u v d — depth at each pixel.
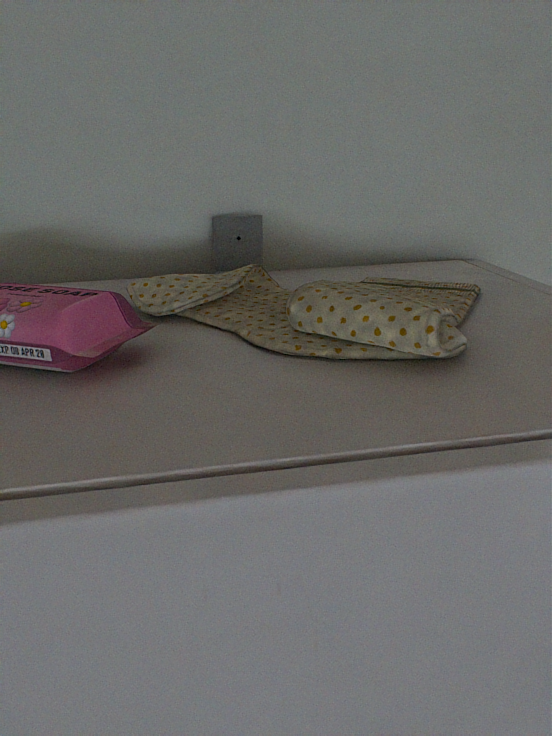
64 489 0.212
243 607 0.221
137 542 0.204
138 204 0.508
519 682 0.260
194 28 0.474
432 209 0.557
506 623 0.248
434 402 0.269
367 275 0.505
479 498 0.225
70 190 0.495
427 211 0.556
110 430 0.249
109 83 0.475
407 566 0.229
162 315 0.405
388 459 0.227
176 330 0.373
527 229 0.580
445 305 0.394
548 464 0.226
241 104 0.498
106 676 0.219
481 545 0.232
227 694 0.232
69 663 0.214
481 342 0.343
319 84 0.504
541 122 0.549
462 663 0.250
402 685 0.248
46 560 0.200
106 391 0.287
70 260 0.512
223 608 0.219
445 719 0.259
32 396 0.283
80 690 0.219
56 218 0.500
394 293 0.343
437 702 0.255
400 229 0.557
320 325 0.328
